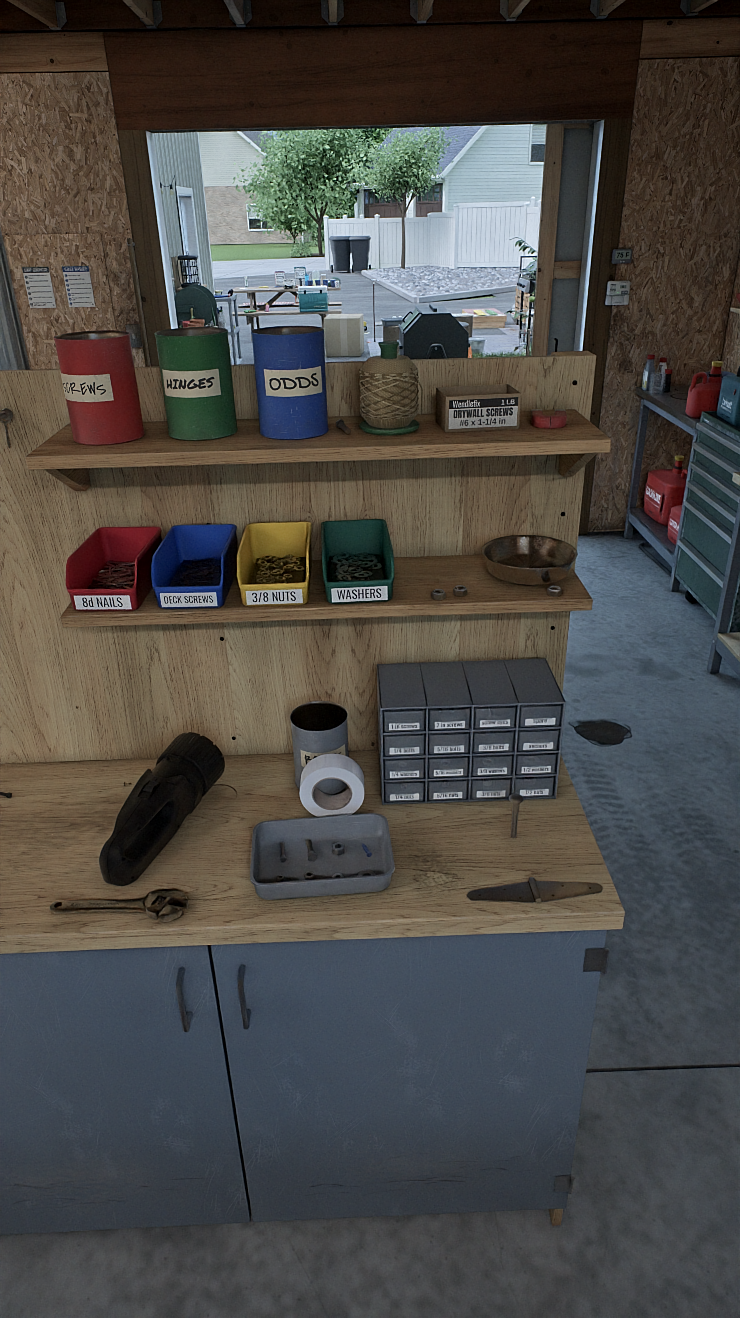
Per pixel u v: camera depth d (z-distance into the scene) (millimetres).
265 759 1593
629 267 4519
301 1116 1470
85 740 1579
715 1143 1829
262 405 1174
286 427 1169
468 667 1484
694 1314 1552
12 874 1329
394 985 1323
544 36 4032
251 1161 1526
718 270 4540
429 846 1364
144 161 4223
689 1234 1670
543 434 1173
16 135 4157
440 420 1222
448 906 1246
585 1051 1411
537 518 1399
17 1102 1427
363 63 4059
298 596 1246
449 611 1254
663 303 4609
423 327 7327
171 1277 1623
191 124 4154
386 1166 1546
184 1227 1701
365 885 1260
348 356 11931
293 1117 1470
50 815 1458
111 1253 1663
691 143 4259
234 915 1239
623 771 3031
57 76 4051
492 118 4180
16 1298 1599
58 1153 1497
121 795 1504
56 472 1208
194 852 1364
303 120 4160
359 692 1548
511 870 1311
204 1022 1349
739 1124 1865
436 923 1228
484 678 1448
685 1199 1728
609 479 5066
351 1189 1576
